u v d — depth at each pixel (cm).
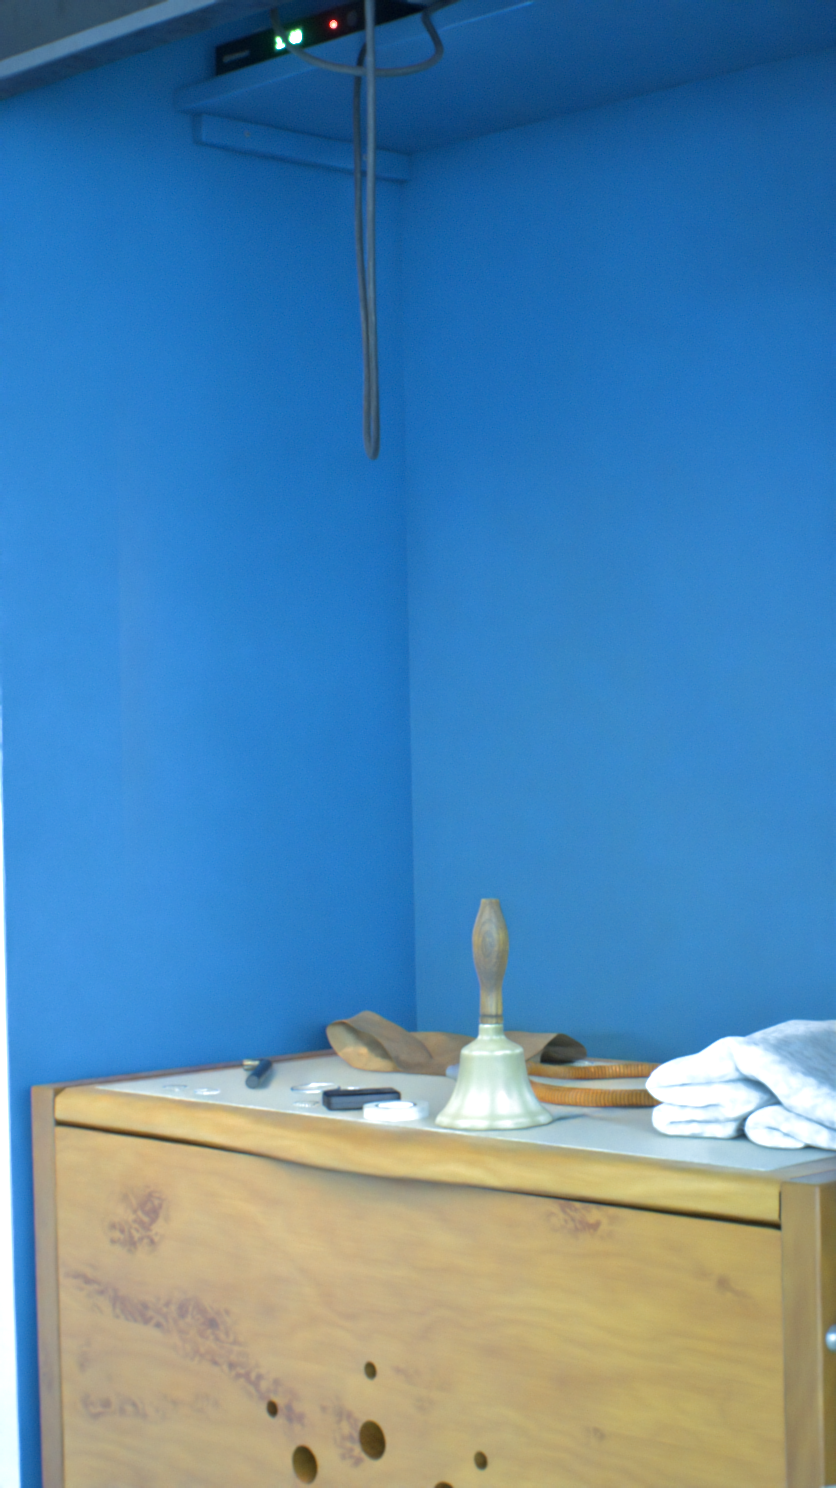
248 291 231.0
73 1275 205.4
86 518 217.7
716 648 218.4
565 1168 167.4
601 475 227.3
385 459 242.7
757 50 209.6
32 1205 212.2
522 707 234.2
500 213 235.6
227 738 228.3
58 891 214.9
